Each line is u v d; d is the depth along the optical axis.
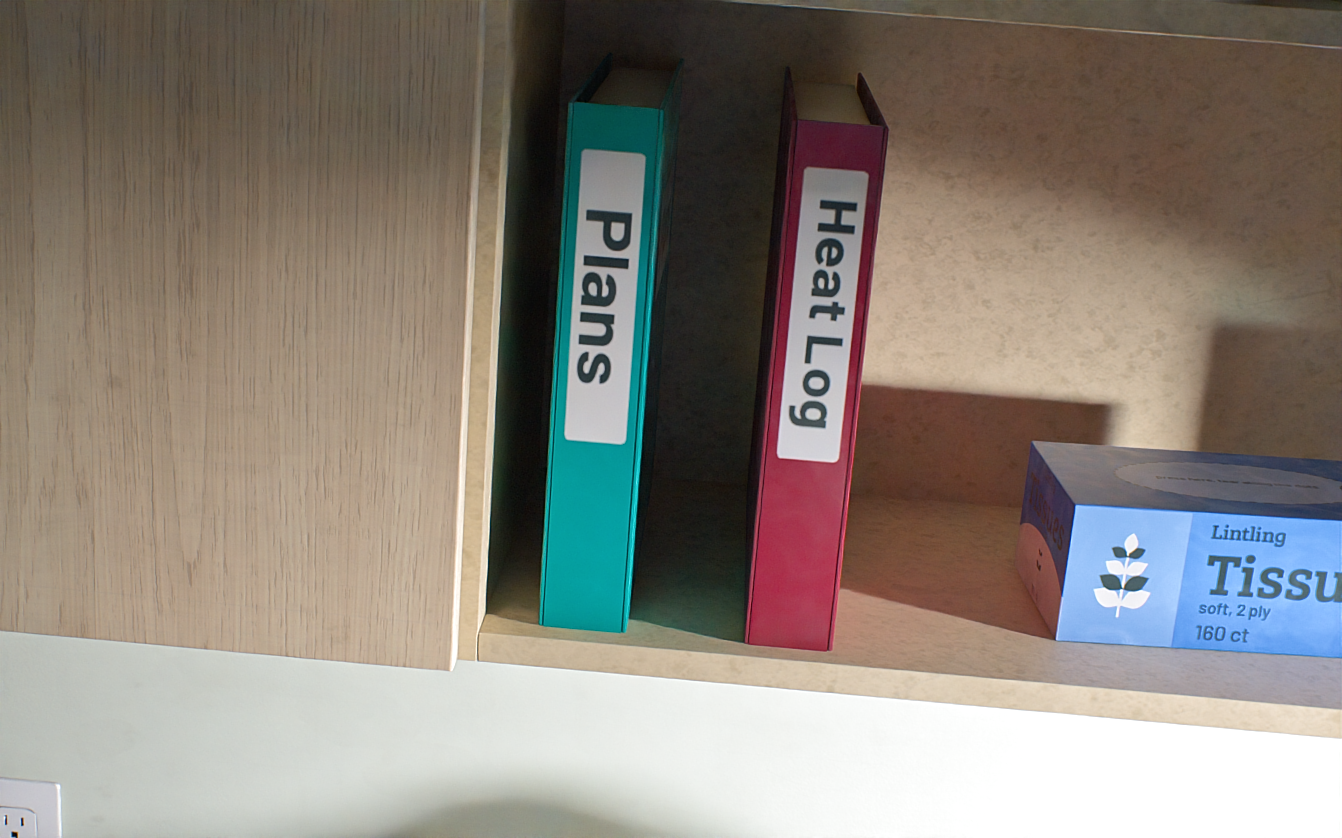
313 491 0.974
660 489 1.264
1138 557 1.044
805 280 0.963
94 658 1.367
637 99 1.034
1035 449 1.134
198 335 0.953
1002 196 1.220
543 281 1.212
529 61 1.027
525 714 1.359
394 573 0.984
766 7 1.194
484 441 0.981
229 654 1.359
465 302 0.939
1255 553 1.044
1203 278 1.228
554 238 1.246
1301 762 1.334
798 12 1.194
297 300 0.944
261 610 0.995
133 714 1.378
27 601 1.002
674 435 1.280
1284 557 1.045
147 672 1.368
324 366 0.954
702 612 1.063
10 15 0.911
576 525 1.009
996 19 0.903
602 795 1.375
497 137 0.934
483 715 1.362
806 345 0.972
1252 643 1.060
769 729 1.351
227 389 0.960
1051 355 1.249
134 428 0.969
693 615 1.057
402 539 0.979
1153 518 1.037
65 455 0.976
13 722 1.386
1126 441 1.263
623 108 0.942
